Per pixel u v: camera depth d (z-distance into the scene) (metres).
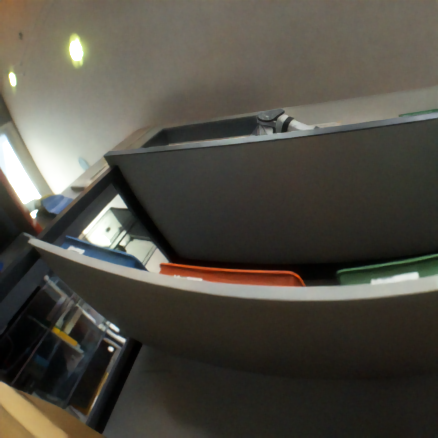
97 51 1.732
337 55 1.821
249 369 0.398
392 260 0.670
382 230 0.631
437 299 0.235
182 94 1.915
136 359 0.395
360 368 0.355
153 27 1.689
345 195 0.580
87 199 0.436
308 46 1.792
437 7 1.696
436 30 1.758
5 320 0.368
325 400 0.371
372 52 1.816
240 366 0.391
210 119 1.984
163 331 0.334
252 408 0.343
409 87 1.921
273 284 0.289
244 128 1.895
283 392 0.385
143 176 0.569
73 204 0.395
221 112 1.982
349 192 0.577
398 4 1.689
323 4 1.682
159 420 0.268
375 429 0.306
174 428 0.261
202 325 0.289
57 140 2.122
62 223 0.350
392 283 0.242
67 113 1.974
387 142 0.525
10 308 0.414
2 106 1.862
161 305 0.272
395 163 0.546
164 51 1.768
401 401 0.357
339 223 0.618
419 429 0.296
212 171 0.555
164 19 1.671
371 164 0.546
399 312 0.245
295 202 0.589
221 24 1.710
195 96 1.924
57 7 1.531
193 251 0.691
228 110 1.976
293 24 1.730
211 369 0.419
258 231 0.635
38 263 0.645
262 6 1.674
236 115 1.977
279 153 0.534
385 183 0.567
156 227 0.650
